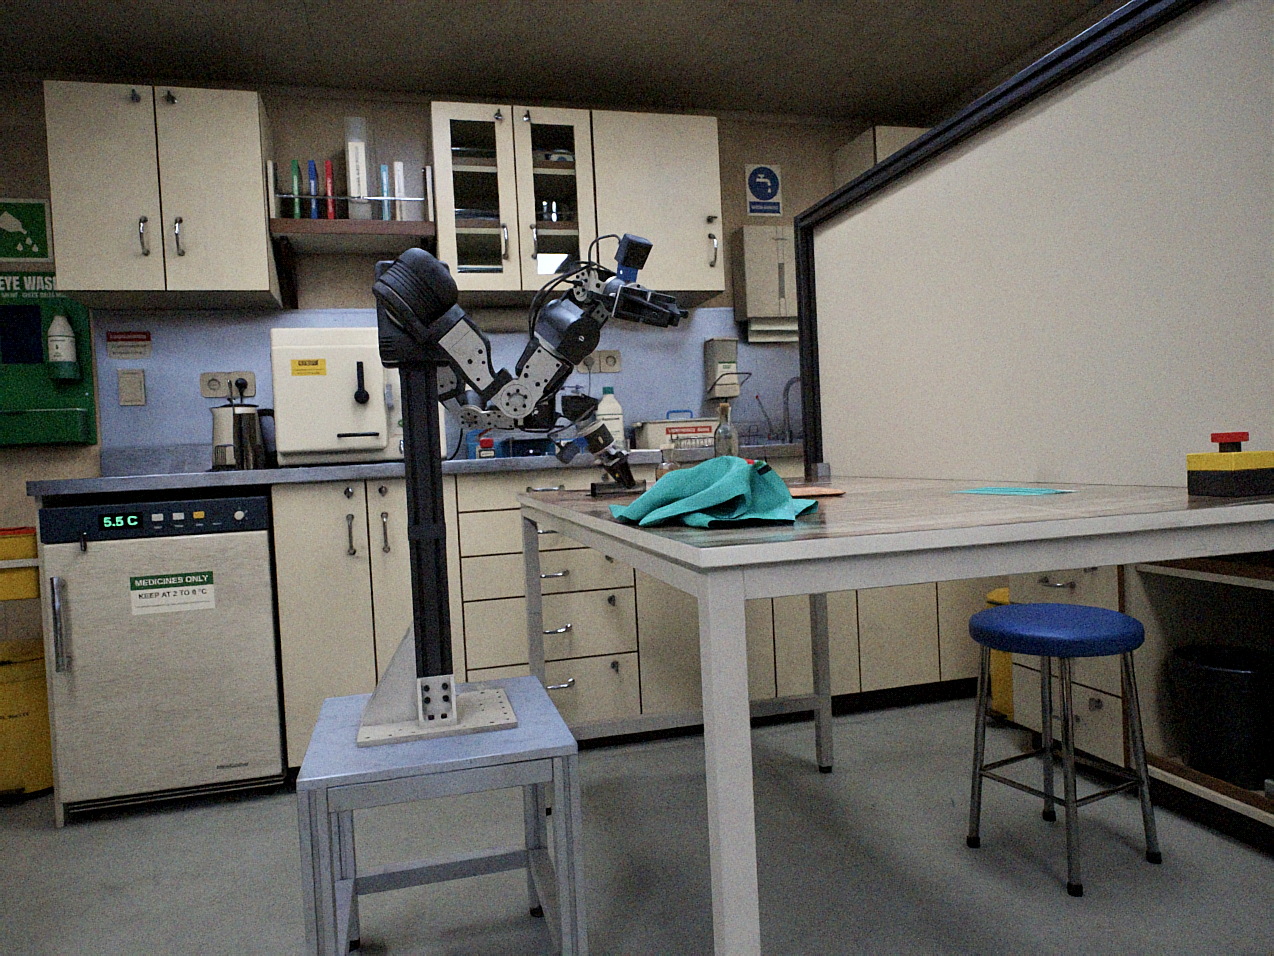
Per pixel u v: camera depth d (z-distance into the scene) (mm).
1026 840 1966
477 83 3018
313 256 2989
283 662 2427
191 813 2360
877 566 871
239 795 2473
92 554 2281
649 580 2699
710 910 1735
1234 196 1187
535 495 2071
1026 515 972
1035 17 2737
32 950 1710
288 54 2739
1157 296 1316
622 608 2678
